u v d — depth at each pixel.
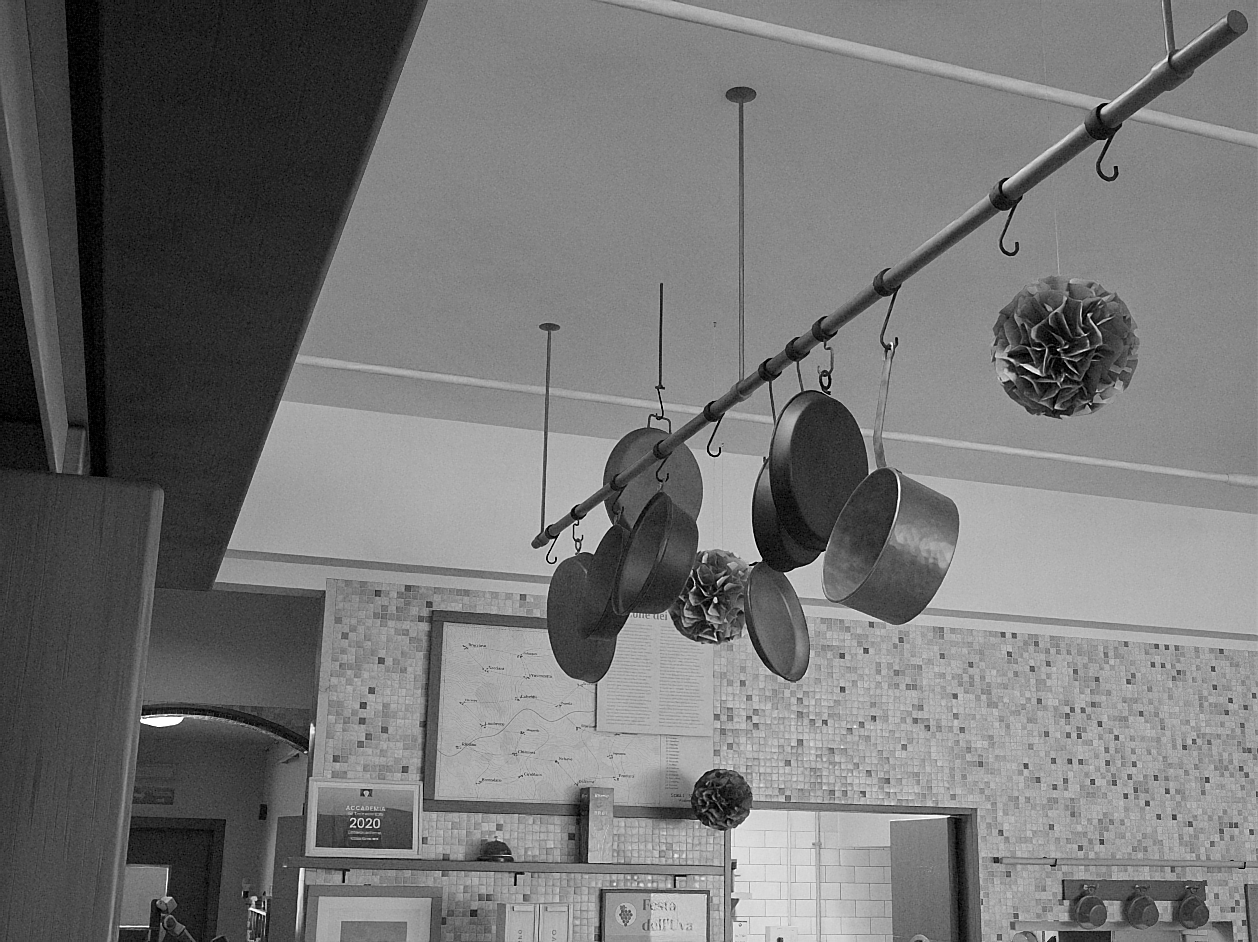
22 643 0.405
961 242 3.400
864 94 2.760
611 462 3.461
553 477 4.904
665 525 2.804
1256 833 5.677
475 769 4.701
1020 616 5.417
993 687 5.440
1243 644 5.882
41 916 0.390
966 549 5.383
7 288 0.363
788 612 2.457
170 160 0.295
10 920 0.387
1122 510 5.668
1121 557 5.611
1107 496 5.651
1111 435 4.868
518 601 4.903
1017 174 1.792
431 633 4.757
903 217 3.276
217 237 0.331
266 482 4.575
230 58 0.257
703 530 5.043
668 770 4.919
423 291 3.748
